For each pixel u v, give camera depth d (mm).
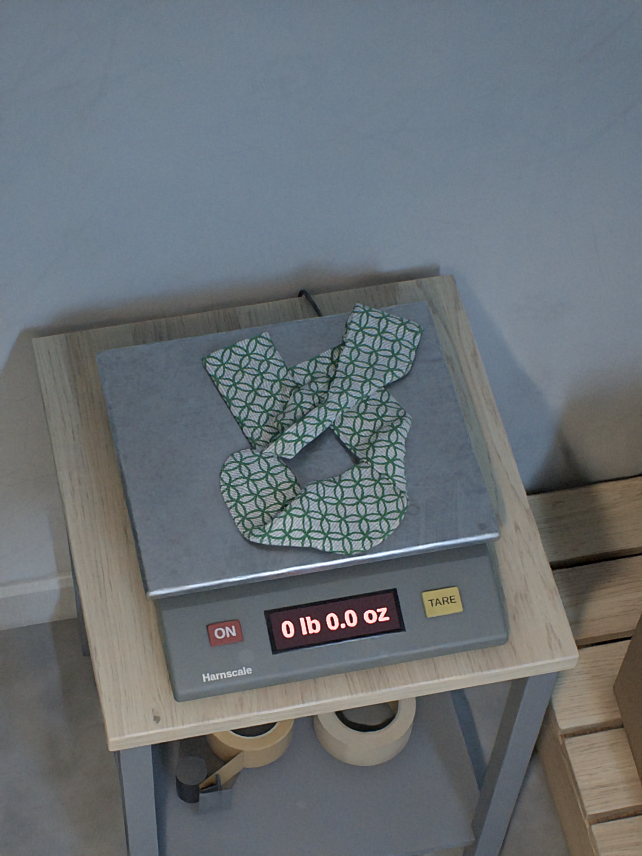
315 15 1719
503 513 1879
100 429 1920
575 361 2274
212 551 1770
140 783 1868
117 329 1982
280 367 1870
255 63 1754
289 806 2226
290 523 1763
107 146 1807
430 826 2217
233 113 1804
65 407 1932
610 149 1959
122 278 1975
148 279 1985
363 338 1876
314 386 1853
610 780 2277
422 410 1853
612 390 2344
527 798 2405
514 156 1938
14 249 1903
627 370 2313
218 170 1866
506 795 2088
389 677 1788
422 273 2070
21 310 1985
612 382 2329
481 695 2475
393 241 2013
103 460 1902
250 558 1767
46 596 2461
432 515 1794
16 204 1849
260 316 1993
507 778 2047
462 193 1970
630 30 1817
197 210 1909
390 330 1880
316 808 2225
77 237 1907
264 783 2240
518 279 2114
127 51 1710
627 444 2459
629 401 2373
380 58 1781
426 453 1828
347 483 1805
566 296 2159
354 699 1782
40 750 2426
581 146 1945
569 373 2293
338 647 1767
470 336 1985
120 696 1773
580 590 2405
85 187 1848
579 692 2334
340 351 1881
